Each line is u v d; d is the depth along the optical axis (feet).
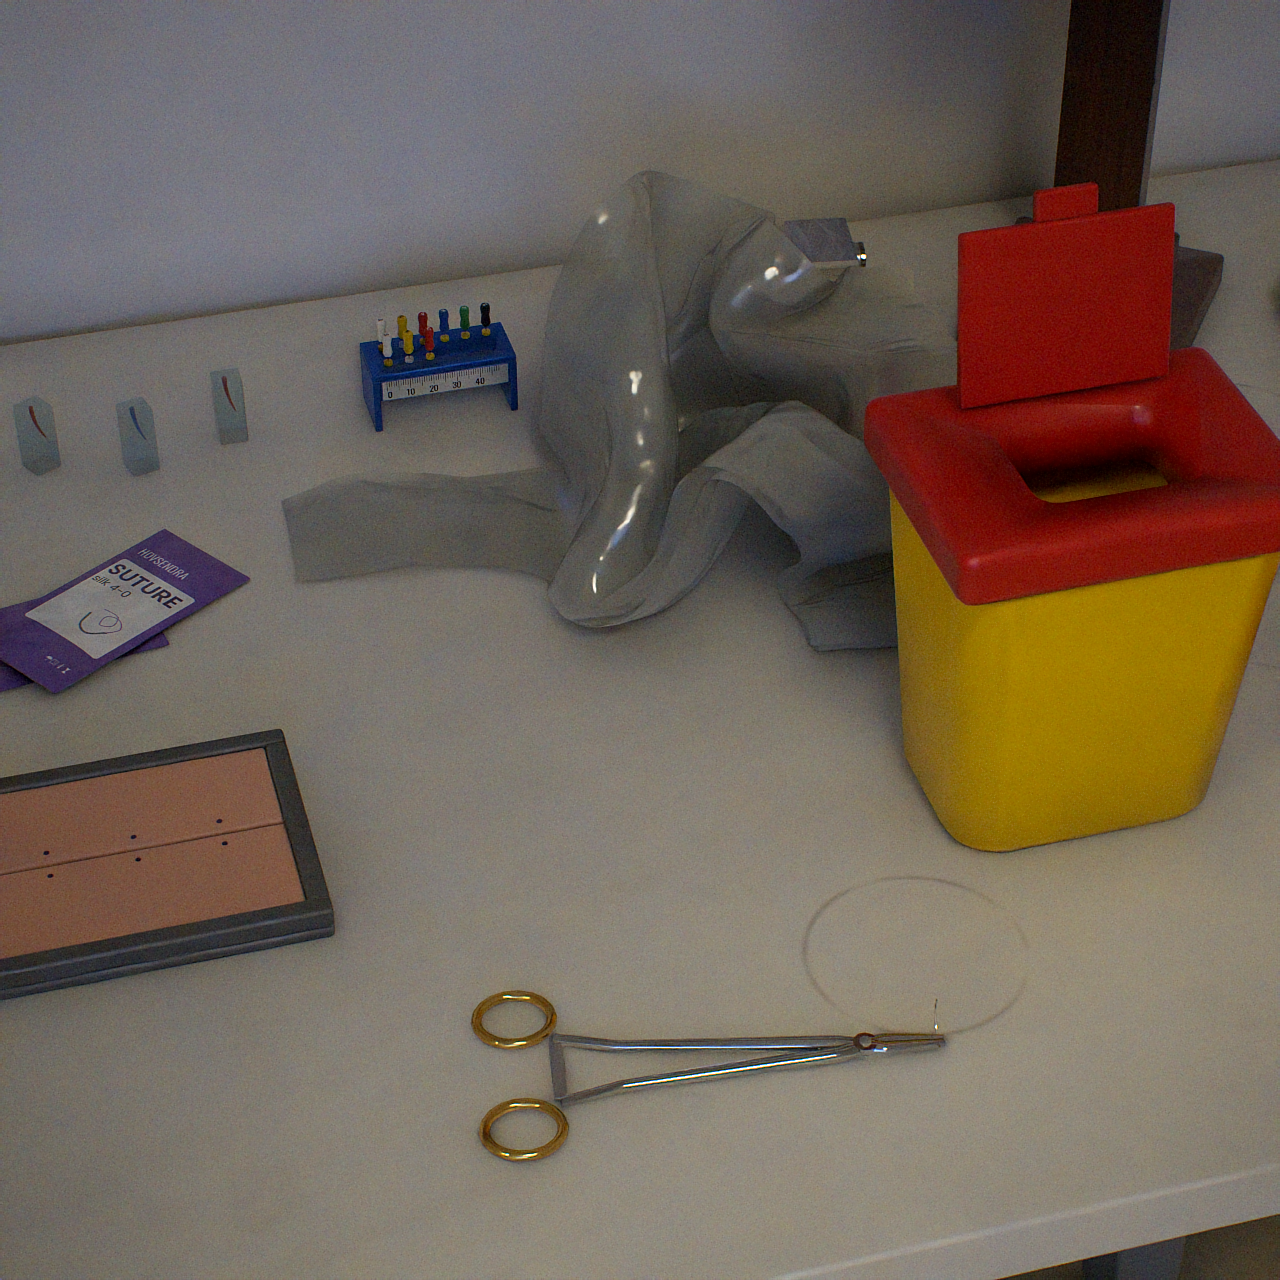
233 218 4.155
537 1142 2.940
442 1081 3.007
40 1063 3.028
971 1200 2.878
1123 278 3.091
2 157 3.999
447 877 3.253
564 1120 2.948
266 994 3.108
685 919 3.199
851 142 4.367
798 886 3.241
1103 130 3.993
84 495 3.846
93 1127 2.957
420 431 3.966
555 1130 2.952
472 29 4.078
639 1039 3.054
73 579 3.677
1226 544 3.007
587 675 3.541
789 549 3.747
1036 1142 2.938
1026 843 3.265
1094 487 3.309
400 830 3.316
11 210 4.051
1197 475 3.072
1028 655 3.055
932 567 3.077
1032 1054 3.035
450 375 3.939
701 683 3.528
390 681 3.532
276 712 3.486
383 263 4.270
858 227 4.404
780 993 3.107
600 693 3.513
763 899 3.224
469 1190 2.889
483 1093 2.993
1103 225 3.055
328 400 4.027
